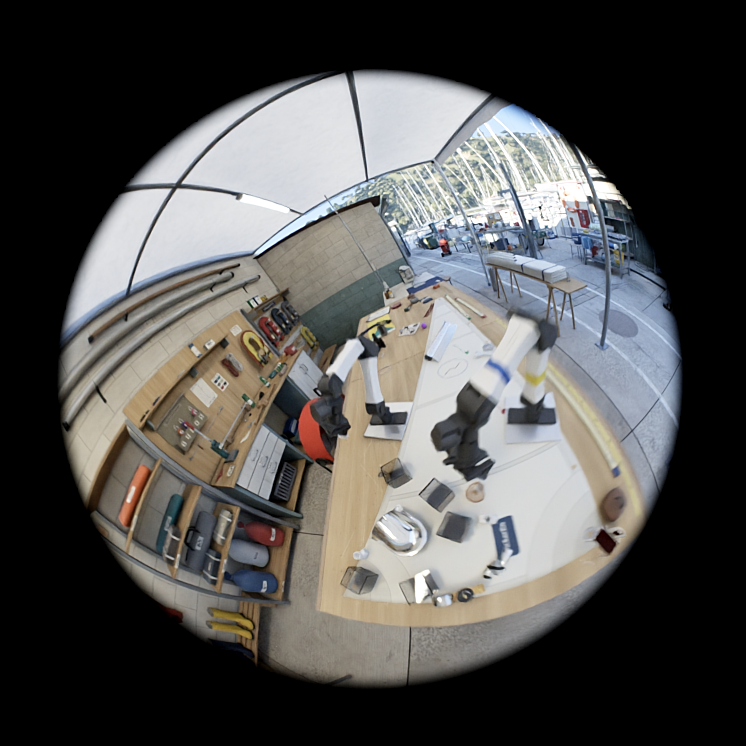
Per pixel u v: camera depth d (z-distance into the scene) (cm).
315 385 275.9
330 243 307.3
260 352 250.4
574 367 114.3
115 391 63.8
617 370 75.8
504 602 17.2
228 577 65.5
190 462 118.5
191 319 164.1
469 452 40.4
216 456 147.8
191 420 136.0
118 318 66.2
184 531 58.2
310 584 95.2
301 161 102.1
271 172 98.0
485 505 44.3
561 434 42.8
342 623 59.7
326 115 43.8
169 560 34.8
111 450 35.8
